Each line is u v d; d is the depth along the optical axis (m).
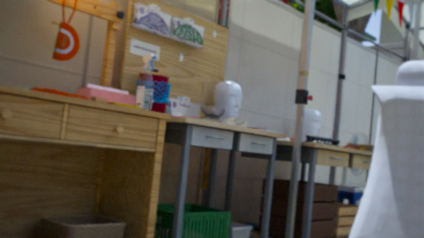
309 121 3.618
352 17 4.467
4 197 1.988
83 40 2.443
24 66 2.219
